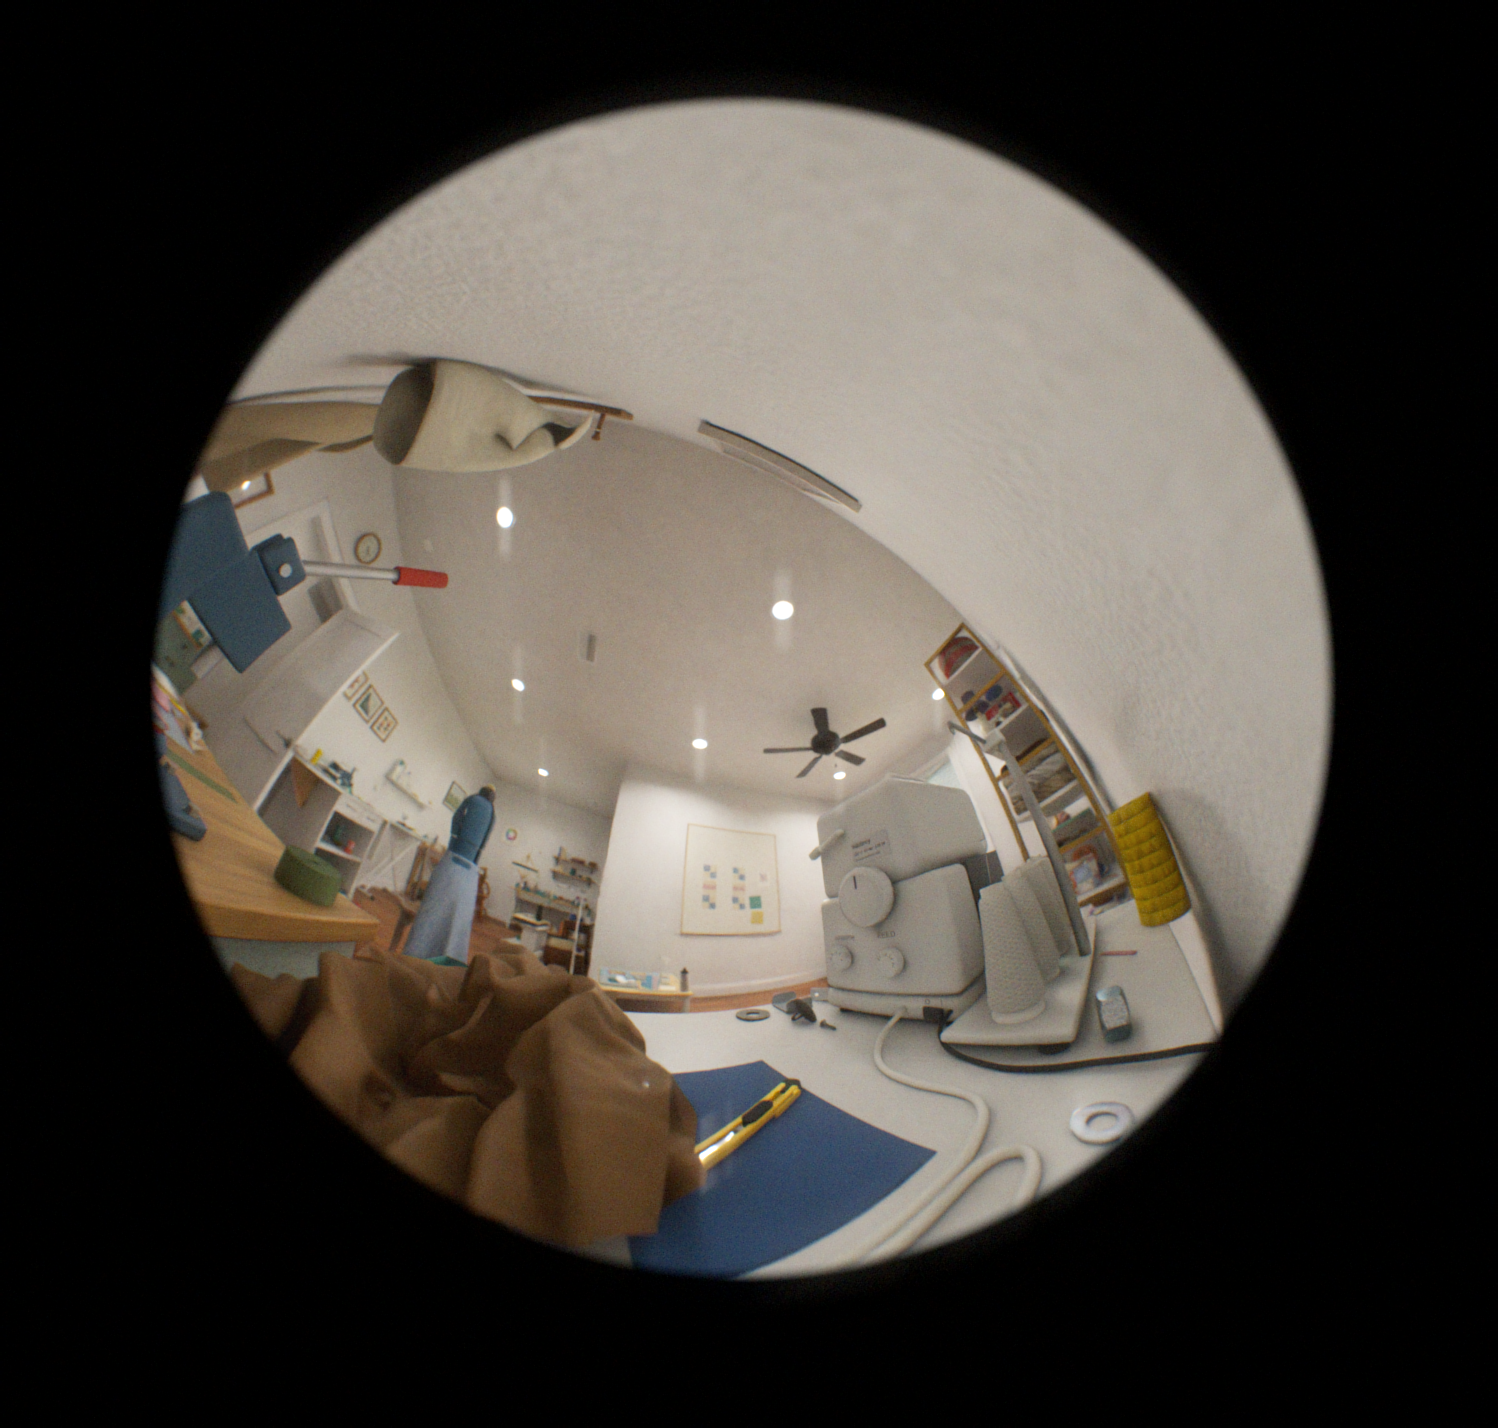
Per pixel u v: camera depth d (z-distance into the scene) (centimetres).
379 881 96.8
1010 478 5.5
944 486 11.0
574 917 226.3
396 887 110.7
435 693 220.6
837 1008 19.0
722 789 364.1
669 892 241.7
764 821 355.6
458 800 289.3
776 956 225.3
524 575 158.5
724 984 184.7
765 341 5.6
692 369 10.8
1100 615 6.2
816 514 142.9
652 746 308.3
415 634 166.2
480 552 138.1
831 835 32.6
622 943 182.3
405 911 52.4
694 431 51.0
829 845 33.5
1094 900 36.2
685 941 208.5
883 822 27.2
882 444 11.2
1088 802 107.3
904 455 10.8
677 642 209.2
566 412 88.1
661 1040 12.3
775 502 138.7
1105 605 5.3
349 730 90.2
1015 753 93.2
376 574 13.2
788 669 229.3
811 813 396.8
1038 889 13.5
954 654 107.2
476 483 102.3
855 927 23.2
